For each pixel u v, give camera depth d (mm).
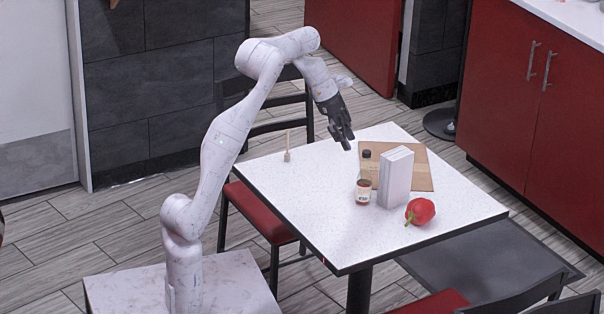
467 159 4746
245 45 2520
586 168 3963
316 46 2814
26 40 4032
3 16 3937
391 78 5150
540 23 3999
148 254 4060
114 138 4352
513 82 4224
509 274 4031
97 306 2706
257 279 2831
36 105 4188
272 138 4852
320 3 5591
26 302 3782
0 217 2709
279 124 3708
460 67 4856
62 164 4380
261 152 4742
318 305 3838
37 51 4078
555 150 4096
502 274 4029
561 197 4129
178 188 4464
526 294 2617
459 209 3057
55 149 4329
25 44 4038
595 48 3755
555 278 2679
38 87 4155
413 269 4037
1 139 4179
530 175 4267
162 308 2711
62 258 4014
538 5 4000
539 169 4208
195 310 2680
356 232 2939
